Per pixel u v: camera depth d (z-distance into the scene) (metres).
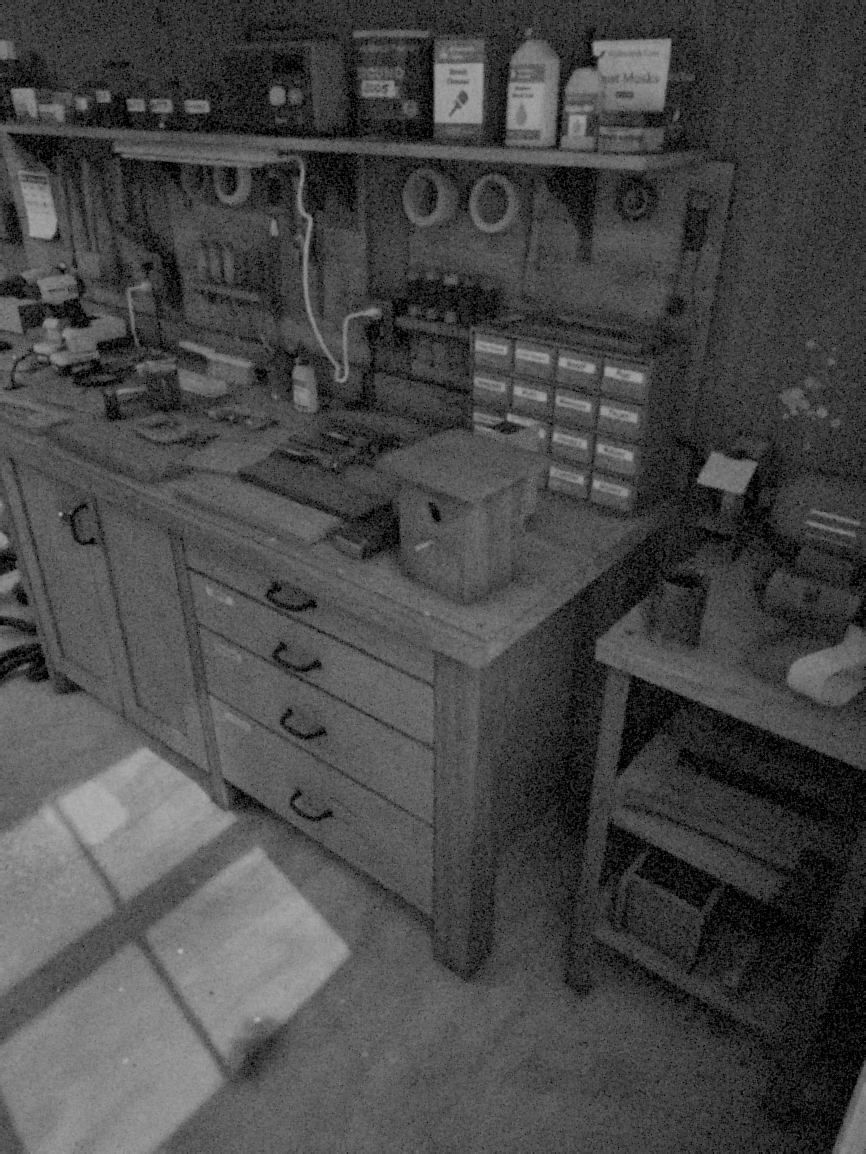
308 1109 1.529
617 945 1.600
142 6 2.108
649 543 1.802
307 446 1.881
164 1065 1.597
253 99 1.733
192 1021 1.672
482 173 1.694
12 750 2.353
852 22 1.240
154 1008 1.696
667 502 1.632
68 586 2.234
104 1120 1.512
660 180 1.485
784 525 1.325
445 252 1.822
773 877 1.357
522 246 1.702
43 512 2.151
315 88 1.622
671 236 1.511
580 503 1.627
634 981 1.749
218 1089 1.559
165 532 1.795
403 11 1.676
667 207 1.496
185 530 1.586
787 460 1.550
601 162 1.285
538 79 1.350
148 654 2.095
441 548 1.294
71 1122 1.509
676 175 1.465
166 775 2.269
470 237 1.769
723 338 1.536
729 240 1.464
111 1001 1.709
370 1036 1.647
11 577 3.180
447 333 1.825
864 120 1.277
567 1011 1.692
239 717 1.912
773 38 1.308
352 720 1.633
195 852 2.041
